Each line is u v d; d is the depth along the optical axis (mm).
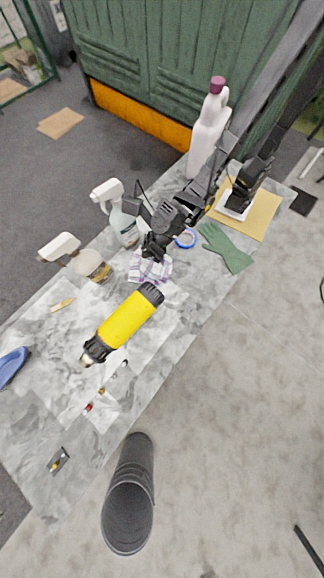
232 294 1399
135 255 574
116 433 421
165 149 1954
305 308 1357
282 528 962
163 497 1008
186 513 986
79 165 1885
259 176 440
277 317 1337
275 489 1015
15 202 1728
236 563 921
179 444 1088
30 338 495
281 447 1078
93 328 503
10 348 487
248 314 1346
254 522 971
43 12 2046
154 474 1042
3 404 443
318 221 1620
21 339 494
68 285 546
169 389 1186
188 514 984
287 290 1406
